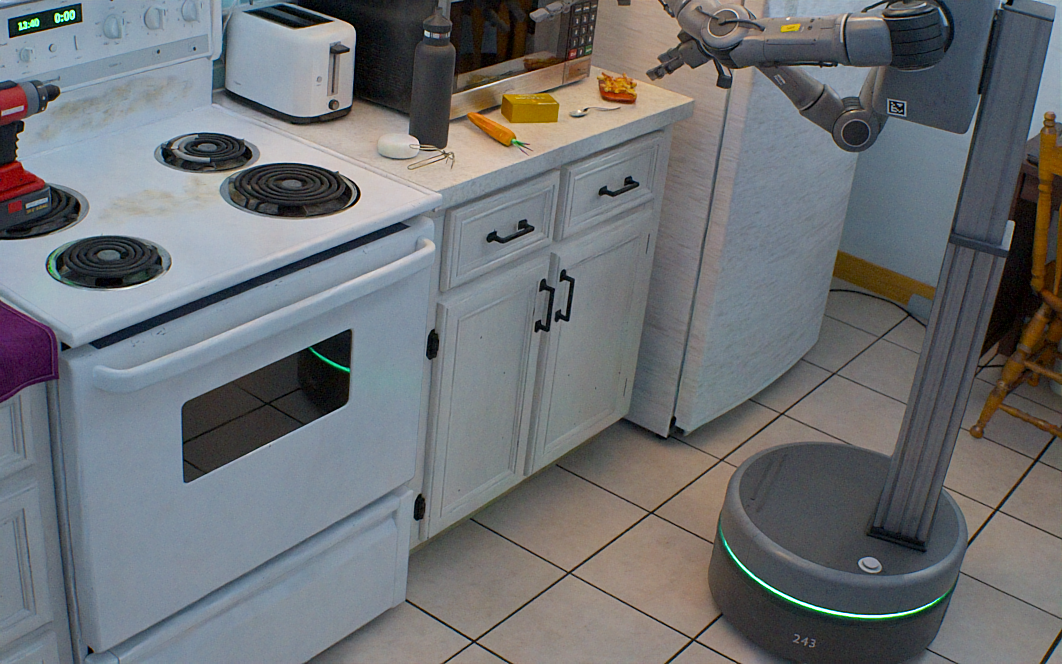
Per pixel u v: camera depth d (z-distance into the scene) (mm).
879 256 4349
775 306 3461
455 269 2532
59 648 2066
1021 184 3454
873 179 4279
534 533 3061
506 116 2728
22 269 1955
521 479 3018
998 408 3575
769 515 2751
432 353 2592
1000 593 3003
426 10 2545
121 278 2033
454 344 2618
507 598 2847
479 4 2591
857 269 4397
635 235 3035
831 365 3913
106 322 1836
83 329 1809
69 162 2329
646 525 3130
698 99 3062
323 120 2585
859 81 3416
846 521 2756
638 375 3413
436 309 2566
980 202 2391
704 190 3127
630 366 3286
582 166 2757
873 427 3622
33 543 1921
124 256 2084
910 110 2321
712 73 3018
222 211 2206
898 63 2154
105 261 1985
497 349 2762
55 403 1879
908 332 4155
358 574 2568
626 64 3152
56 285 1923
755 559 2690
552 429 3065
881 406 3728
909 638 2680
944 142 4086
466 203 2509
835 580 2591
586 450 3387
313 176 2333
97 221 2126
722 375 3380
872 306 4294
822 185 3433
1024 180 3467
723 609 2809
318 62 2533
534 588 2886
